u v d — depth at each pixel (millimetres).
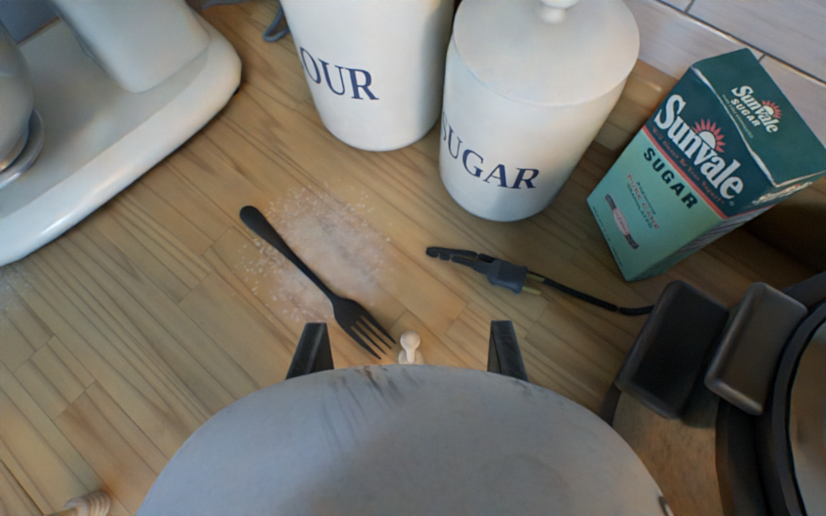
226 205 428
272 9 521
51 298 396
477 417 50
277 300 392
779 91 250
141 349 378
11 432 356
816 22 281
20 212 389
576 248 405
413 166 440
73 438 354
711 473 196
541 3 264
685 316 241
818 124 325
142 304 393
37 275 405
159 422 357
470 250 406
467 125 306
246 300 393
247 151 450
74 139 415
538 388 60
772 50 309
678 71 364
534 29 262
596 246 406
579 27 262
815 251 376
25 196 394
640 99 377
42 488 341
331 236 414
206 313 389
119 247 413
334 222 419
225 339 380
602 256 402
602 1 272
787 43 300
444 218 419
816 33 286
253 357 374
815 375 178
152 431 355
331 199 428
